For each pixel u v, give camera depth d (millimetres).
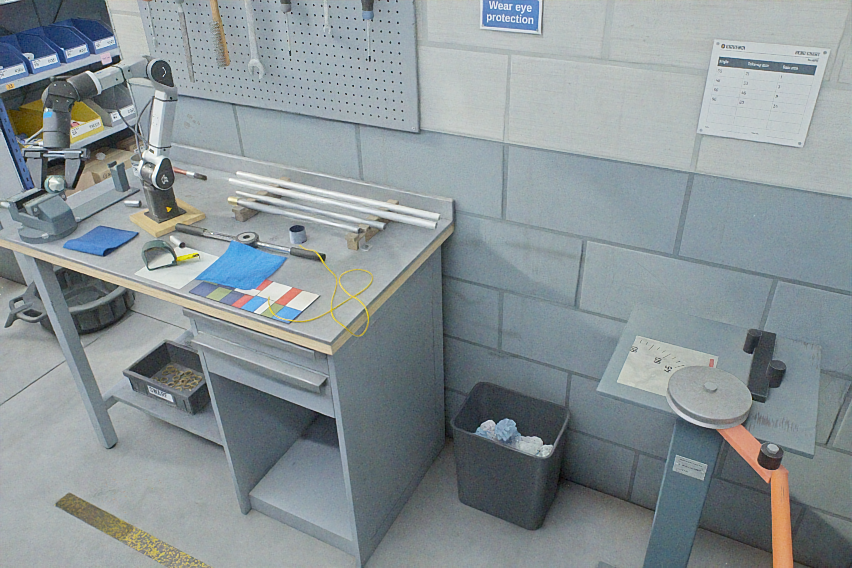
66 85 1631
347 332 1545
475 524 2126
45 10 3735
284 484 2193
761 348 1438
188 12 2005
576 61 1566
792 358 1435
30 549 2104
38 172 1630
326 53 1852
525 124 1700
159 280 1714
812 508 1867
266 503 2140
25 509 2231
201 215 1977
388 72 1791
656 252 1708
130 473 2344
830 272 1533
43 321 2976
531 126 1695
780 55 1363
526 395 2108
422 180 1932
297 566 2024
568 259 1836
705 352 1461
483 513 2159
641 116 1558
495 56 1649
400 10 1688
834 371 1642
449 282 2074
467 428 2156
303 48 1879
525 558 2021
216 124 2205
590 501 2183
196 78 2122
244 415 2053
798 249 1541
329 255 1791
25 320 2867
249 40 1893
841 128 1382
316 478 2209
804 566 1969
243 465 2108
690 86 1477
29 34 3460
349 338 1619
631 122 1575
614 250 1758
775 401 1331
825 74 1349
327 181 2074
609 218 1721
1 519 2201
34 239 1889
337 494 2153
